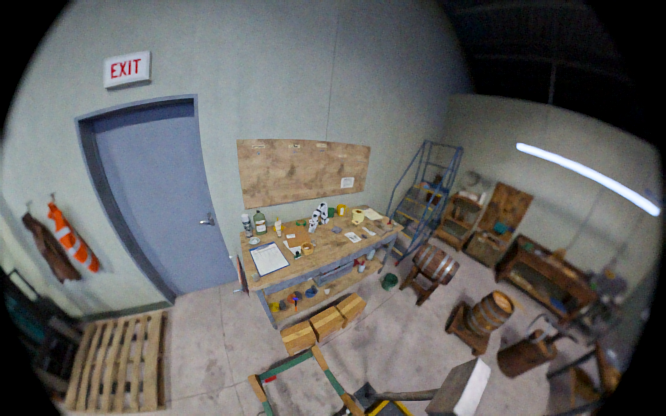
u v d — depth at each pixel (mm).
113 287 619
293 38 750
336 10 716
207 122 780
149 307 927
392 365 981
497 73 1932
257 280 857
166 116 663
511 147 1601
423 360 981
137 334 648
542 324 816
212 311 1252
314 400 713
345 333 1296
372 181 2044
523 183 1550
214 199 1051
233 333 1113
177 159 852
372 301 1666
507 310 785
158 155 743
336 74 1084
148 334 683
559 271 827
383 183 2213
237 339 1071
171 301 1109
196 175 998
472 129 2137
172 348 753
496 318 813
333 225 1557
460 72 2158
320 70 1000
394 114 1690
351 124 1439
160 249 995
